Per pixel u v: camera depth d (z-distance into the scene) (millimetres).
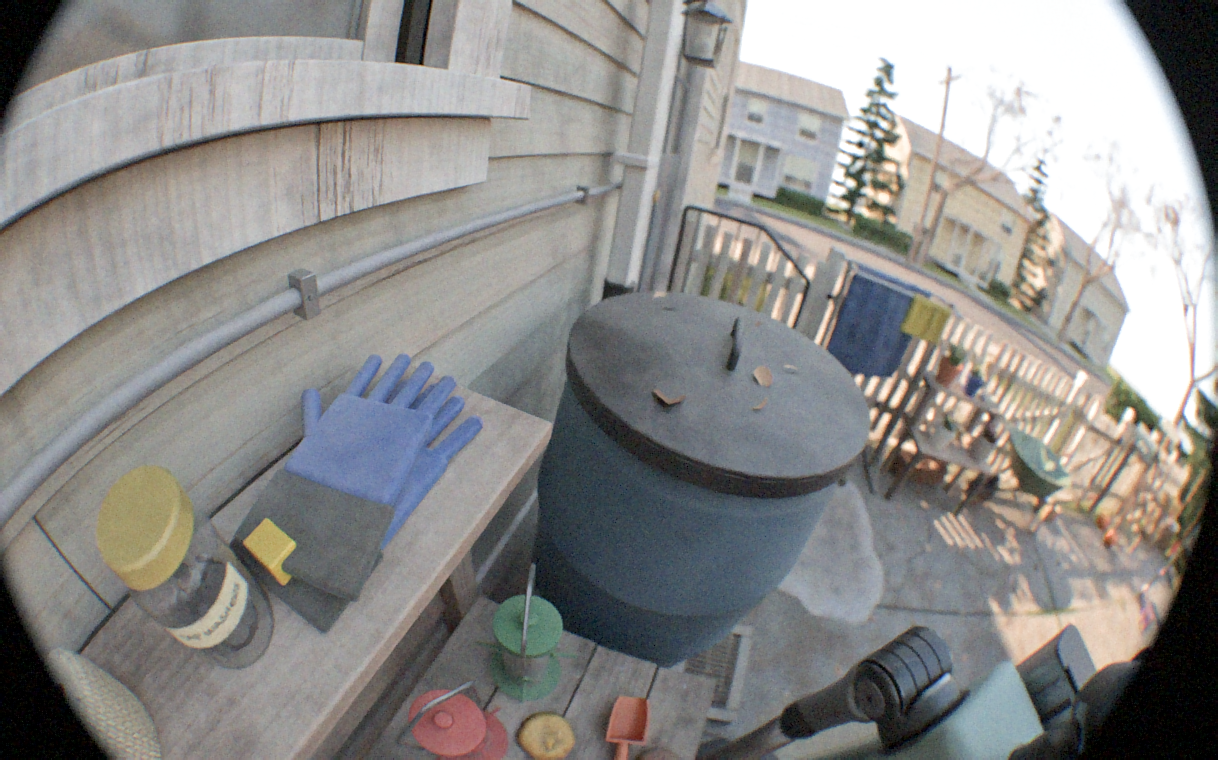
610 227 1116
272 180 211
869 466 2256
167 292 166
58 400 75
